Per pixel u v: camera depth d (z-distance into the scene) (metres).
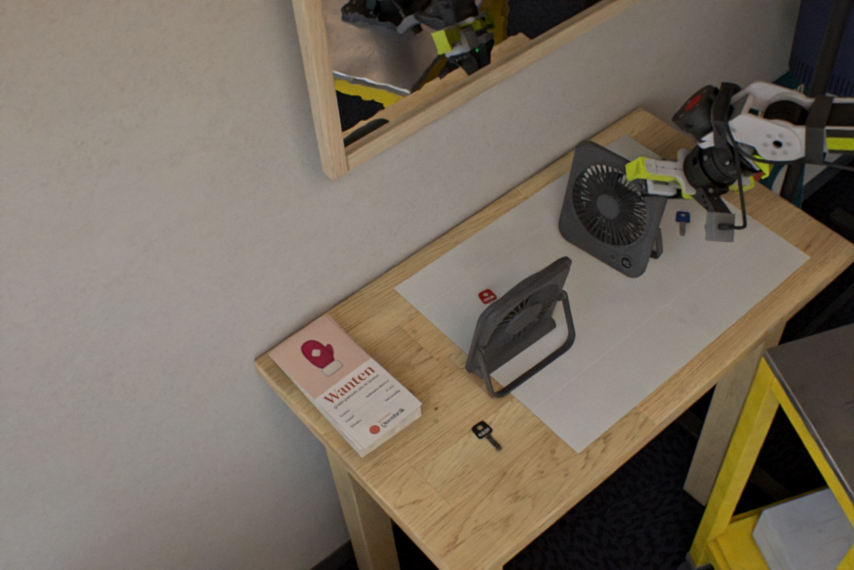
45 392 1.161
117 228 1.088
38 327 1.093
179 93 1.034
